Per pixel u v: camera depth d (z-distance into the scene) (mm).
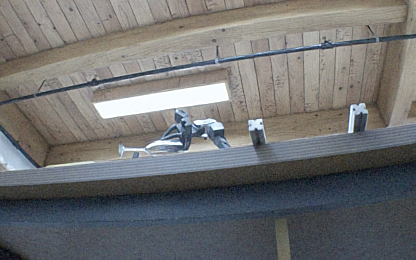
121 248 735
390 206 562
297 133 2971
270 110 3102
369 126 2834
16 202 564
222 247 705
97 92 2918
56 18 2355
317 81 2813
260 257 758
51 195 547
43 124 3328
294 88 2884
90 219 508
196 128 1190
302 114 3108
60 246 761
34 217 532
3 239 776
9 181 539
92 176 506
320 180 468
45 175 529
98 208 519
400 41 2195
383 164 455
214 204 482
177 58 2661
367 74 2728
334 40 2482
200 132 1192
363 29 2386
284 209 453
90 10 2314
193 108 3102
